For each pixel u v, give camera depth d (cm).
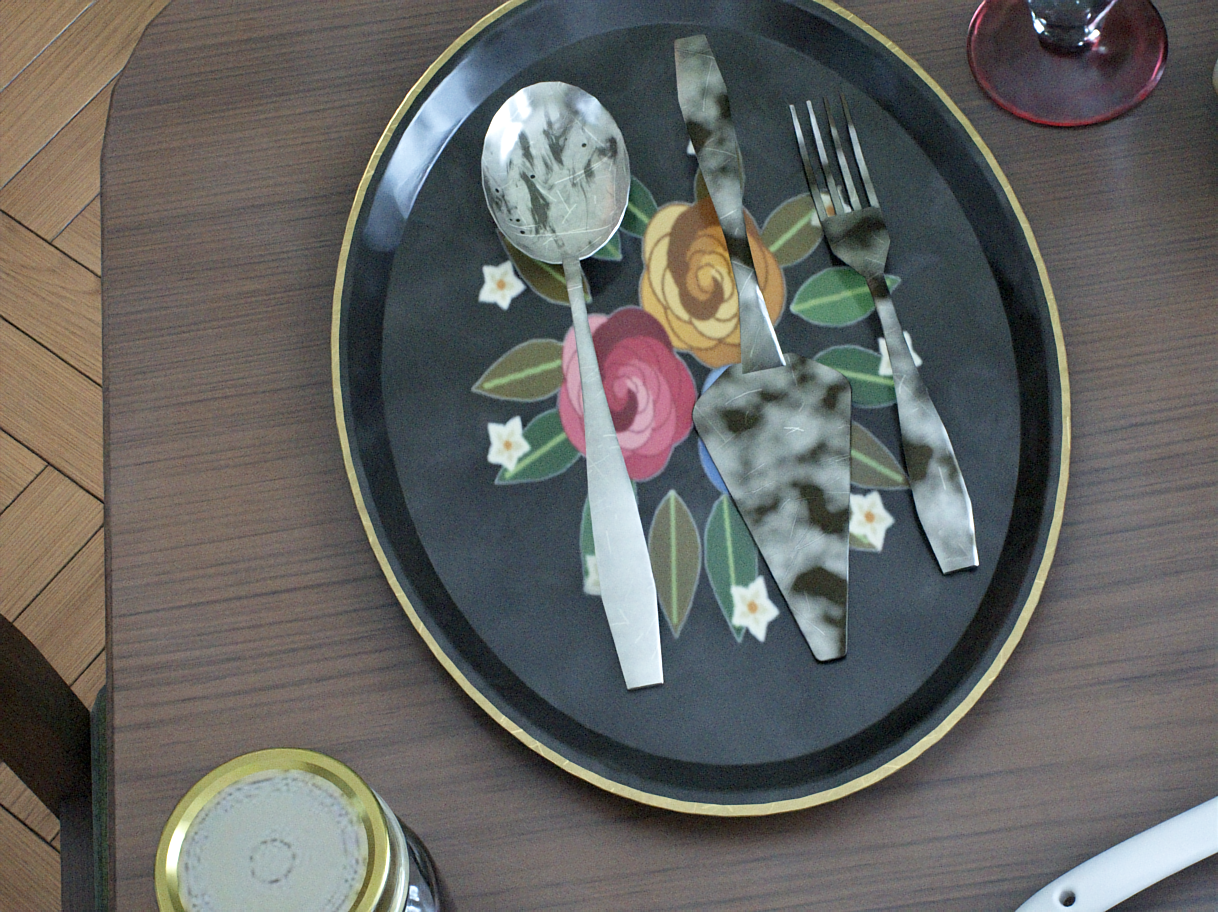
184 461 87.9
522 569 83.8
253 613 84.5
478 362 88.2
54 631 171.1
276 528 86.1
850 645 81.0
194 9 98.3
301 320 90.3
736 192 87.6
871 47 91.7
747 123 92.1
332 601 84.4
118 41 197.1
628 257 89.7
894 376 84.1
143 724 82.9
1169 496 82.7
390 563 83.1
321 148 94.1
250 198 93.3
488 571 83.9
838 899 77.1
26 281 186.3
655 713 80.6
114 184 94.4
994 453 84.0
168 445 88.3
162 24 98.1
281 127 94.9
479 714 81.7
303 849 68.6
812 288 88.1
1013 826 77.6
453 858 79.3
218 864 68.7
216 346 90.2
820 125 91.6
